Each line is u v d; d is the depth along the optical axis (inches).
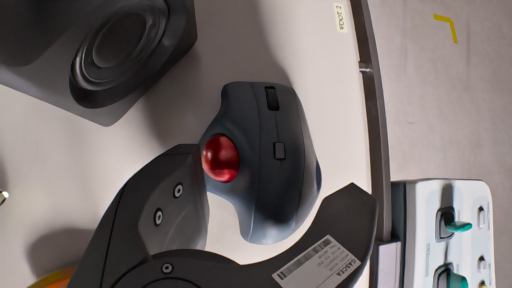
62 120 7.23
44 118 7.12
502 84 51.85
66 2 3.12
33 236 6.77
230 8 8.46
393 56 46.05
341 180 8.64
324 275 2.96
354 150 8.80
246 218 6.70
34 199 6.87
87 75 5.14
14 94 6.98
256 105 7.09
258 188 6.36
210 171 6.71
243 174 6.64
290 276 2.94
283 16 8.76
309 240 3.41
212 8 8.35
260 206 6.35
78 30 3.57
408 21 47.72
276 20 8.70
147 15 5.49
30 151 6.96
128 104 7.23
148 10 5.33
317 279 2.91
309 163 7.07
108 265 2.90
